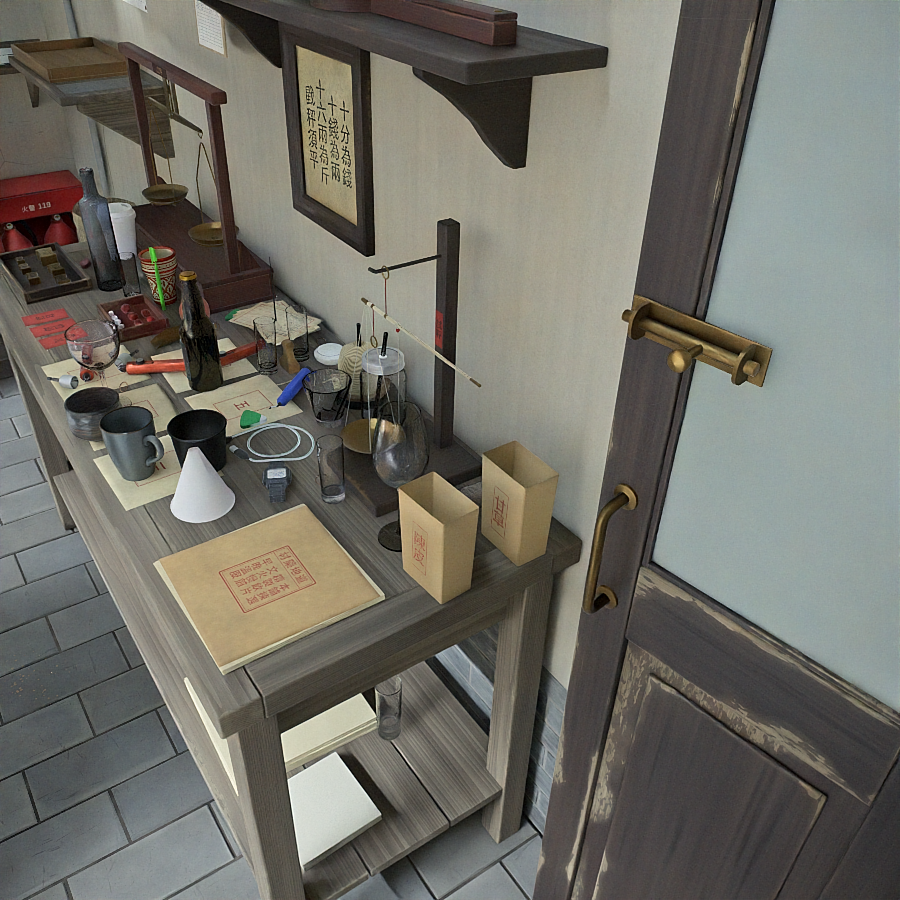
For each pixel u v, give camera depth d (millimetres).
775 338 761
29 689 2031
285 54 1561
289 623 1124
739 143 706
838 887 956
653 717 1094
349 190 1550
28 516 2555
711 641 952
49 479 2386
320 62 1489
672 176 759
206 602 1151
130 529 1282
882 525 756
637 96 939
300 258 1850
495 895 1659
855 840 909
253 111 1811
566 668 1463
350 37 1020
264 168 1858
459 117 1220
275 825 1238
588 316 1125
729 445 844
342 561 1224
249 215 2020
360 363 1536
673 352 765
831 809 937
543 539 1238
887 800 856
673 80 722
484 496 1248
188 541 1264
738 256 756
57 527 2512
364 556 1248
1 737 1920
